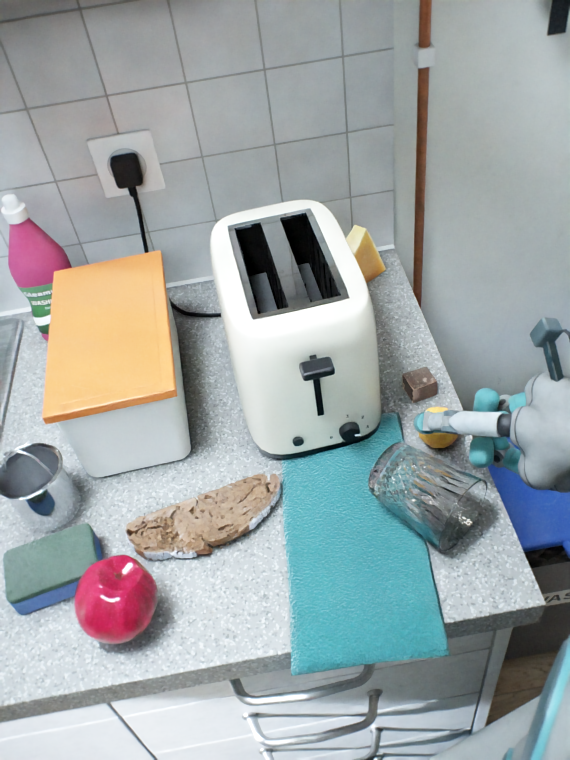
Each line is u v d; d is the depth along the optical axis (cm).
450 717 99.0
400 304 99.2
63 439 88.0
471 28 87.7
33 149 89.6
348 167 97.8
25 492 80.9
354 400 76.4
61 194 94.6
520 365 134.4
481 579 69.1
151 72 84.9
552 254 115.8
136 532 75.9
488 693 94.1
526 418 63.4
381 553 71.9
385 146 96.3
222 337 98.3
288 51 85.4
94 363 77.8
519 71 92.5
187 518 75.9
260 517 75.1
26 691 66.1
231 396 90.1
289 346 69.6
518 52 90.7
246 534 75.5
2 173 91.3
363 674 74.6
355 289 72.3
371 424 80.6
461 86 92.9
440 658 82.9
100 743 86.9
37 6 78.1
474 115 96.1
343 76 88.6
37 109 86.1
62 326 82.9
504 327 126.4
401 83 91.4
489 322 124.9
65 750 86.9
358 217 103.9
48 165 91.4
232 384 91.6
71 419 74.5
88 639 69.1
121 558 66.1
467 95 93.9
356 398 76.3
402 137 96.9
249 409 77.5
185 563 73.9
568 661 25.1
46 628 70.4
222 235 81.9
